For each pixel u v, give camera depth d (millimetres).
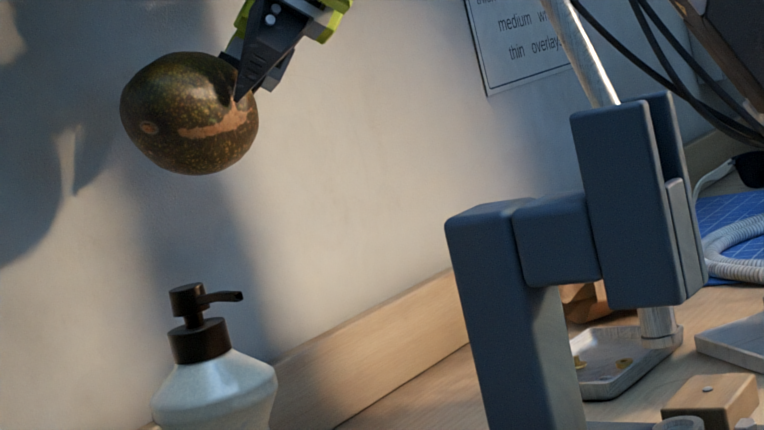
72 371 689
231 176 822
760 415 669
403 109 1008
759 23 695
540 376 605
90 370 700
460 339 1002
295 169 880
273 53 624
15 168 671
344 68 945
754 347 756
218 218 806
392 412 860
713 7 695
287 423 809
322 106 916
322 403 842
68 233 698
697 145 1528
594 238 564
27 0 691
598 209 558
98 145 725
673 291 544
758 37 696
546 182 1209
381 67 988
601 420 731
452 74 1080
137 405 727
